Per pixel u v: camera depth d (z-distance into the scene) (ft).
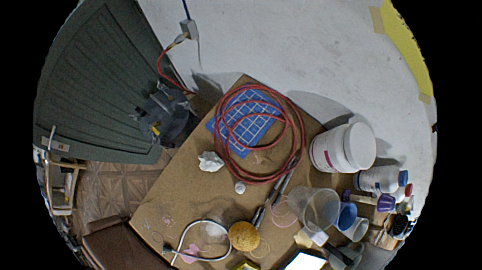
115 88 1.516
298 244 0.754
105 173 3.547
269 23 0.590
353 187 0.859
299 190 0.889
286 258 0.720
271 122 1.033
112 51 1.125
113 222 2.274
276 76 0.965
